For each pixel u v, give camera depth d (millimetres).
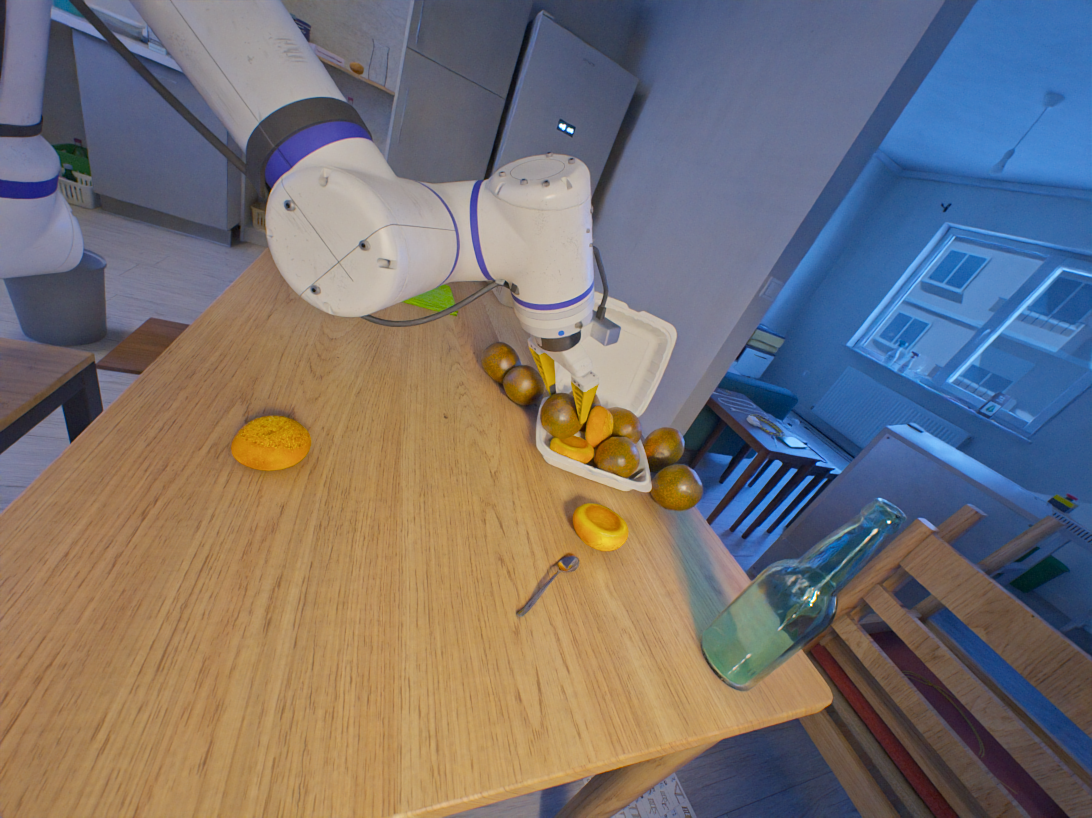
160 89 290
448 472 546
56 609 281
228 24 257
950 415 3629
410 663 338
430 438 591
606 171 3005
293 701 289
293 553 376
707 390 1916
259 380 553
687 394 1915
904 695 730
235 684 285
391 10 2556
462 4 2222
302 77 277
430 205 338
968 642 2097
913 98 2961
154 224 2435
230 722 268
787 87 1691
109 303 1715
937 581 695
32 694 245
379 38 2612
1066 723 1851
